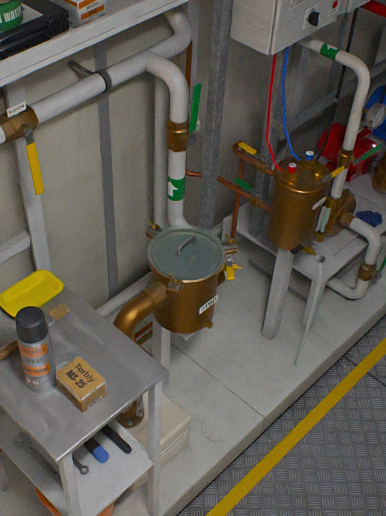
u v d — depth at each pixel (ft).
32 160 5.226
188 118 5.883
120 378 4.730
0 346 4.905
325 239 7.708
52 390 4.659
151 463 5.631
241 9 5.222
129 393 4.648
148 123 6.932
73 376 4.522
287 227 6.399
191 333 6.182
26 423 4.485
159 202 6.980
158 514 6.408
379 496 6.898
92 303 7.968
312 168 6.221
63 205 6.671
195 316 5.913
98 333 4.993
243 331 7.883
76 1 4.629
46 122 5.926
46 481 5.516
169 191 6.415
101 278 7.823
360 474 7.058
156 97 6.131
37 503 6.470
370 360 8.026
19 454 5.674
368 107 8.815
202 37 6.815
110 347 4.908
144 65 5.712
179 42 5.898
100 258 7.597
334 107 7.038
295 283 8.273
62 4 4.740
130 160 7.044
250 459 7.160
